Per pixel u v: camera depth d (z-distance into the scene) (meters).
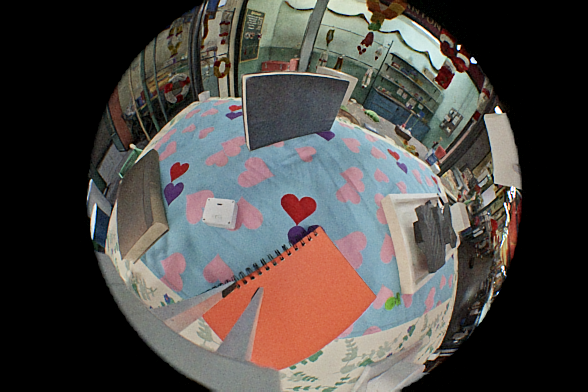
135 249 0.089
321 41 1.408
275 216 0.222
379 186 0.309
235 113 0.349
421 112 1.871
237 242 0.188
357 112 0.983
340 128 0.403
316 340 0.121
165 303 0.088
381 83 1.866
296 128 0.289
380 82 1.856
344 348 0.120
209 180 0.226
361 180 0.304
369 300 0.165
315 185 0.269
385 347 0.113
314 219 0.234
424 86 1.425
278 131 0.267
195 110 0.340
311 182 0.271
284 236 0.209
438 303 0.162
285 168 0.275
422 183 0.380
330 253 0.195
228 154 0.265
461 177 0.974
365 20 0.692
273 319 0.131
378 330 0.140
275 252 0.190
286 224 0.220
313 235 0.204
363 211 0.262
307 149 0.316
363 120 0.918
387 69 1.538
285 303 0.147
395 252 0.226
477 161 1.085
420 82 1.333
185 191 0.202
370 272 0.202
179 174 0.215
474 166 1.218
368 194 0.288
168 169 0.212
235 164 0.256
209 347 0.075
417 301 0.173
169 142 0.248
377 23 0.125
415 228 0.244
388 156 0.392
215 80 1.310
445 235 0.190
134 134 0.986
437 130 1.670
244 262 0.176
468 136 0.232
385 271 0.206
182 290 0.119
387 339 0.125
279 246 0.200
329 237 0.223
